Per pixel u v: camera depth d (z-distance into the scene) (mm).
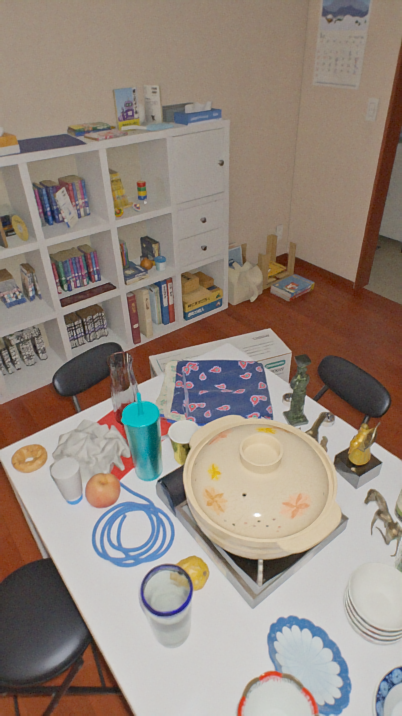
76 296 2465
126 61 2291
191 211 2586
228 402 1305
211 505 833
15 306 2394
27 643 1062
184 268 2747
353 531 999
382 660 798
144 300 2645
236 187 3103
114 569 941
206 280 2999
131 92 2182
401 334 2843
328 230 3319
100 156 2119
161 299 2821
